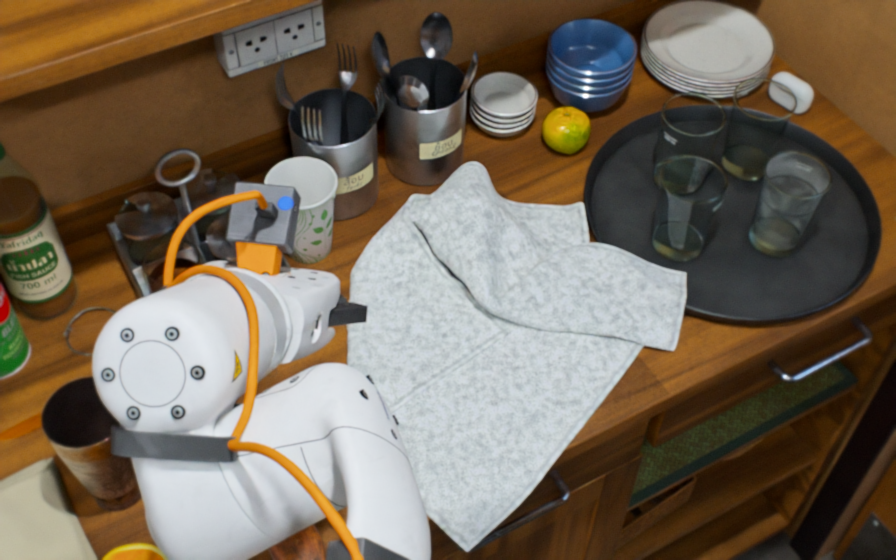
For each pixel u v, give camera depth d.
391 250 1.268
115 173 1.308
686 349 1.216
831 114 1.462
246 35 1.215
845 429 1.723
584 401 1.165
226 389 0.570
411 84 1.226
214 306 0.589
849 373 1.625
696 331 1.232
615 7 1.555
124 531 1.071
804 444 1.813
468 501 1.093
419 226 1.259
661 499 1.743
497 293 1.235
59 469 1.113
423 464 1.116
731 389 1.295
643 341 1.207
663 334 1.211
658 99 1.477
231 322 0.591
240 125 1.355
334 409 0.553
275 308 0.673
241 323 0.604
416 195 1.310
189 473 0.568
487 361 1.197
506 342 1.214
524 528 1.272
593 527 1.389
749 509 1.978
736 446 1.544
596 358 1.201
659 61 1.458
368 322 1.215
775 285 1.269
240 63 1.238
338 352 1.208
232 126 1.349
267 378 1.186
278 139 1.354
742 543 1.936
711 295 1.259
